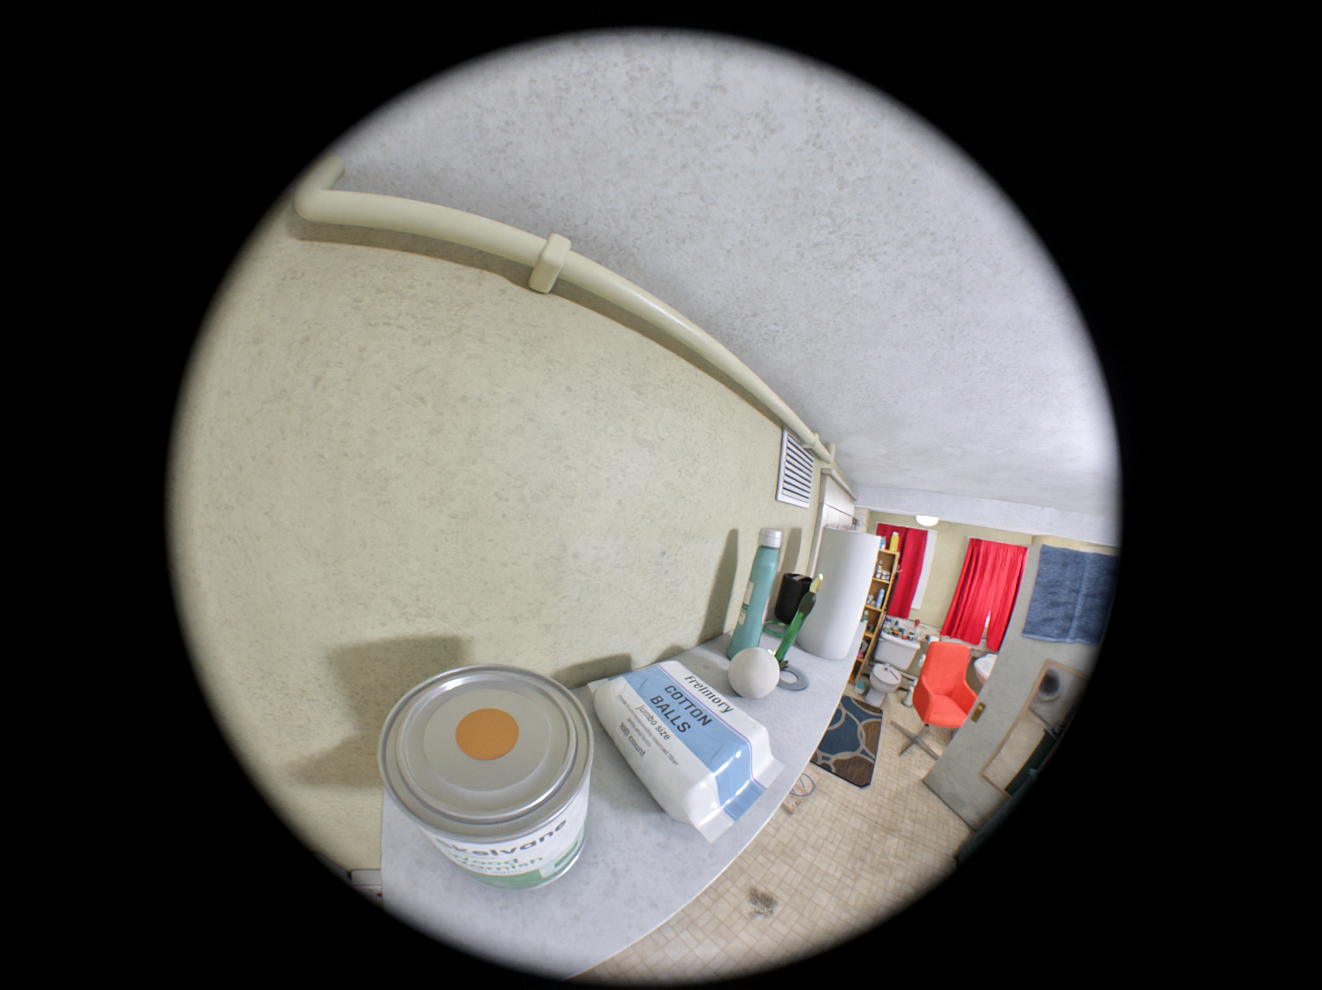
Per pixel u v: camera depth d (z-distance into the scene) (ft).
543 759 0.246
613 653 0.906
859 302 0.530
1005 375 0.352
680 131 0.184
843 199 0.232
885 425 1.331
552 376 0.646
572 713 0.358
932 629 5.232
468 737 0.239
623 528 0.864
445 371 0.472
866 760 3.271
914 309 0.426
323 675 0.287
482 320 0.495
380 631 0.419
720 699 0.620
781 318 0.767
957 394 0.656
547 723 0.317
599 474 0.783
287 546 0.254
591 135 0.197
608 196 0.376
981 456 1.011
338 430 0.328
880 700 5.132
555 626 0.747
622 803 0.380
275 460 0.220
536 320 0.582
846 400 1.226
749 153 0.207
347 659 0.346
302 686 0.231
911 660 5.225
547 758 0.251
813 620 1.180
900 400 0.972
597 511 0.795
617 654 0.918
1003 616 2.980
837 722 4.930
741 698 0.823
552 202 0.382
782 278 0.570
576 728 0.326
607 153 0.247
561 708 0.352
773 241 0.441
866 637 7.232
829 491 2.314
